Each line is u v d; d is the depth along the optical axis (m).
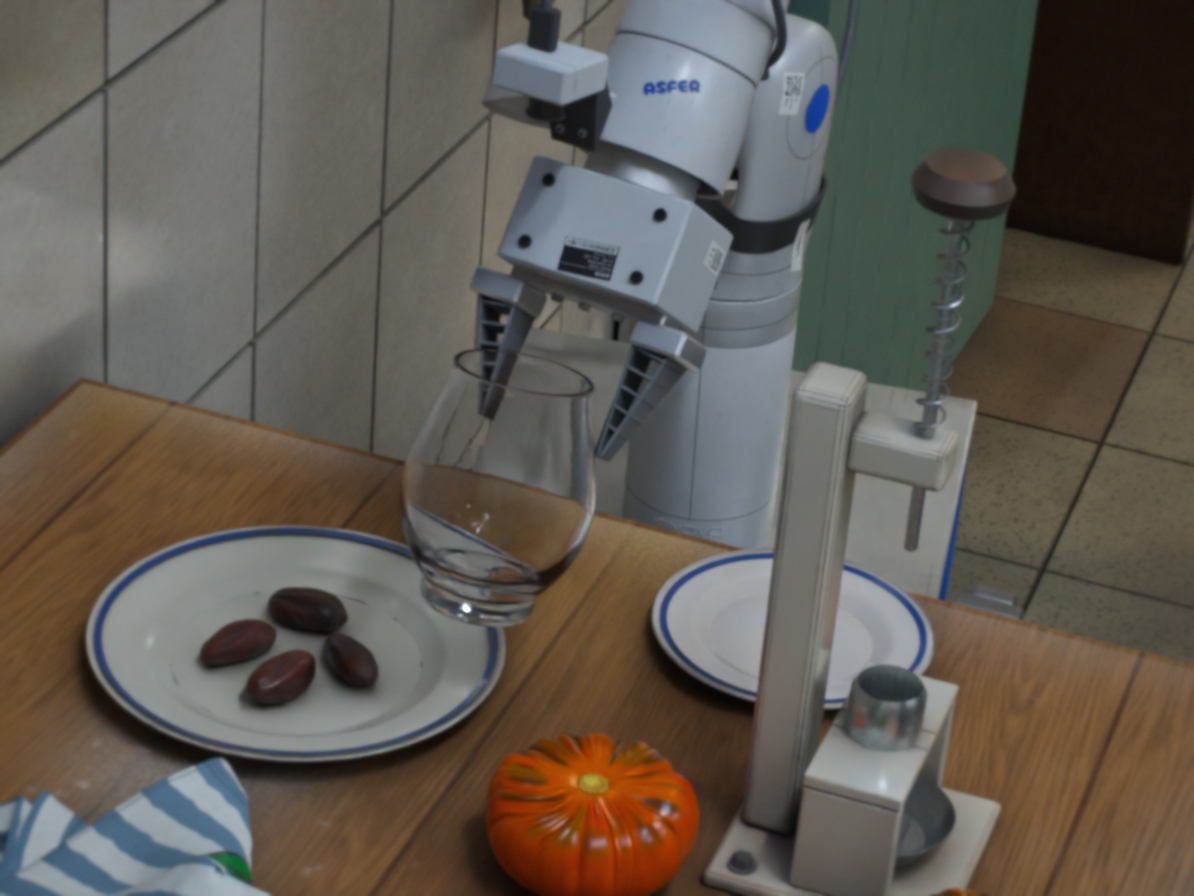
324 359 2.078
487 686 1.433
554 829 1.294
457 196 2.258
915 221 3.218
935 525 1.889
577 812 1.301
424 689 1.442
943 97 3.198
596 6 2.468
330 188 2.016
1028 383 3.586
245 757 1.396
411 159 2.146
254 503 1.588
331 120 1.989
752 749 1.347
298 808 1.366
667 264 1.353
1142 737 1.466
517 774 1.321
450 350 2.326
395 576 1.516
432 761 1.405
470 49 2.208
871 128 2.940
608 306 1.379
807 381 1.265
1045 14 3.802
